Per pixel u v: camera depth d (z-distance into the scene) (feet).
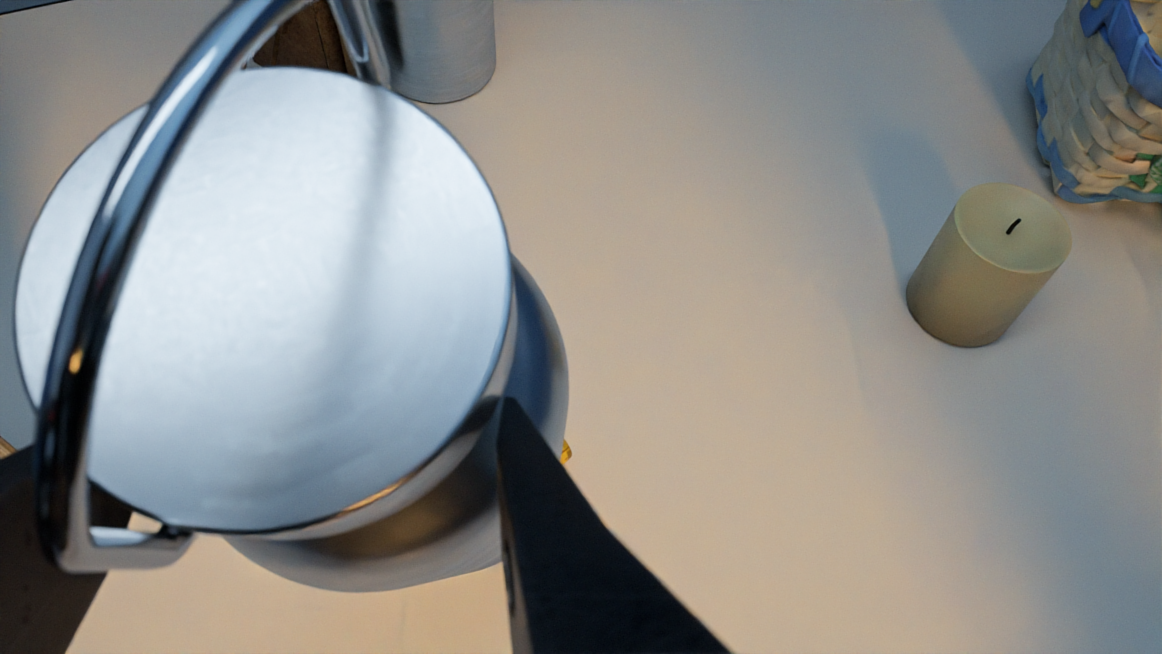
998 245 1.392
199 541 1.288
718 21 1.975
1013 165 1.777
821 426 1.438
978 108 1.862
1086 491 1.398
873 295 1.586
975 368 1.512
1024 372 1.513
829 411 1.454
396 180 0.344
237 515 0.310
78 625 0.364
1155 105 1.402
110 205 0.223
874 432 1.437
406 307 0.332
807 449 1.415
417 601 1.257
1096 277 1.632
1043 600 1.300
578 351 1.493
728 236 1.643
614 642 0.239
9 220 1.585
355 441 0.318
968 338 1.506
